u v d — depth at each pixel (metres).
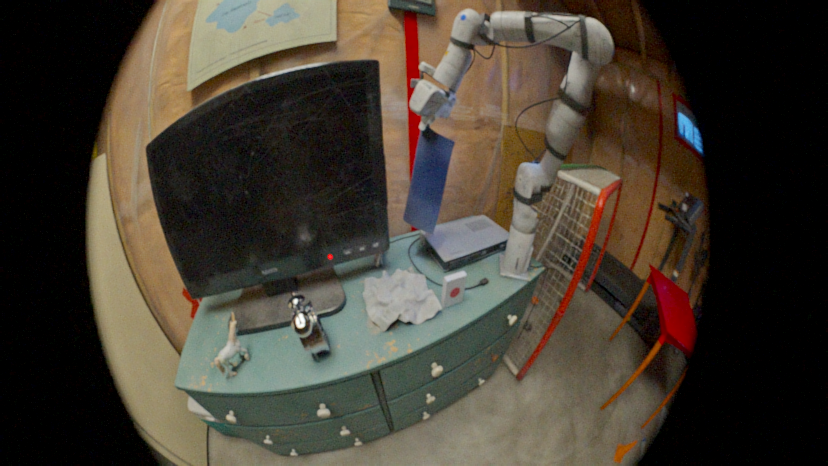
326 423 0.464
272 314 0.485
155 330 0.362
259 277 0.482
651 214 0.807
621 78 0.755
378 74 0.417
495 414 0.785
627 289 0.965
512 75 0.812
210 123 0.283
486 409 0.826
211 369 0.299
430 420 0.832
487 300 0.539
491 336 0.620
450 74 0.403
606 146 1.360
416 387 0.545
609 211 1.501
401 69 0.634
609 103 1.103
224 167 0.342
